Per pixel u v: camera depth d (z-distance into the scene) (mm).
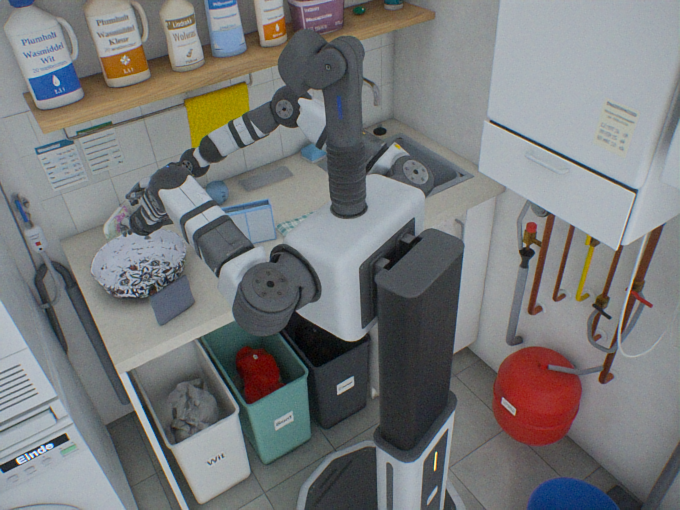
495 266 2122
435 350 1089
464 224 1941
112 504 1567
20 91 1535
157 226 1338
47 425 1302
